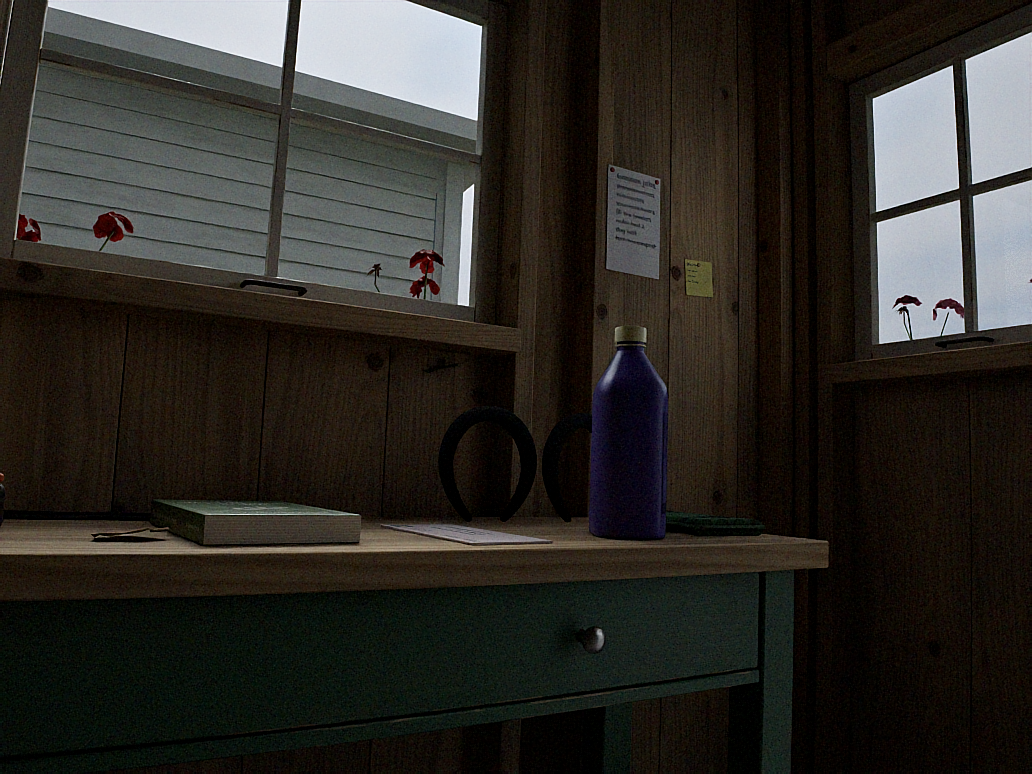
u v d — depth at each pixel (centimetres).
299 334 121.3
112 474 106.6
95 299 99.6
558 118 149.4
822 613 155.6
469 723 77.4
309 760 116.9
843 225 164.6
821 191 165.0
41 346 103.3
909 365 141.7
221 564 63.7
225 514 70.1
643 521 93.5
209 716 65.4
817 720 154.0
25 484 101.1
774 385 167.0
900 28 150.6
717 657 94.4
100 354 106.9
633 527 93.4
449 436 113.2
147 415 109.4
